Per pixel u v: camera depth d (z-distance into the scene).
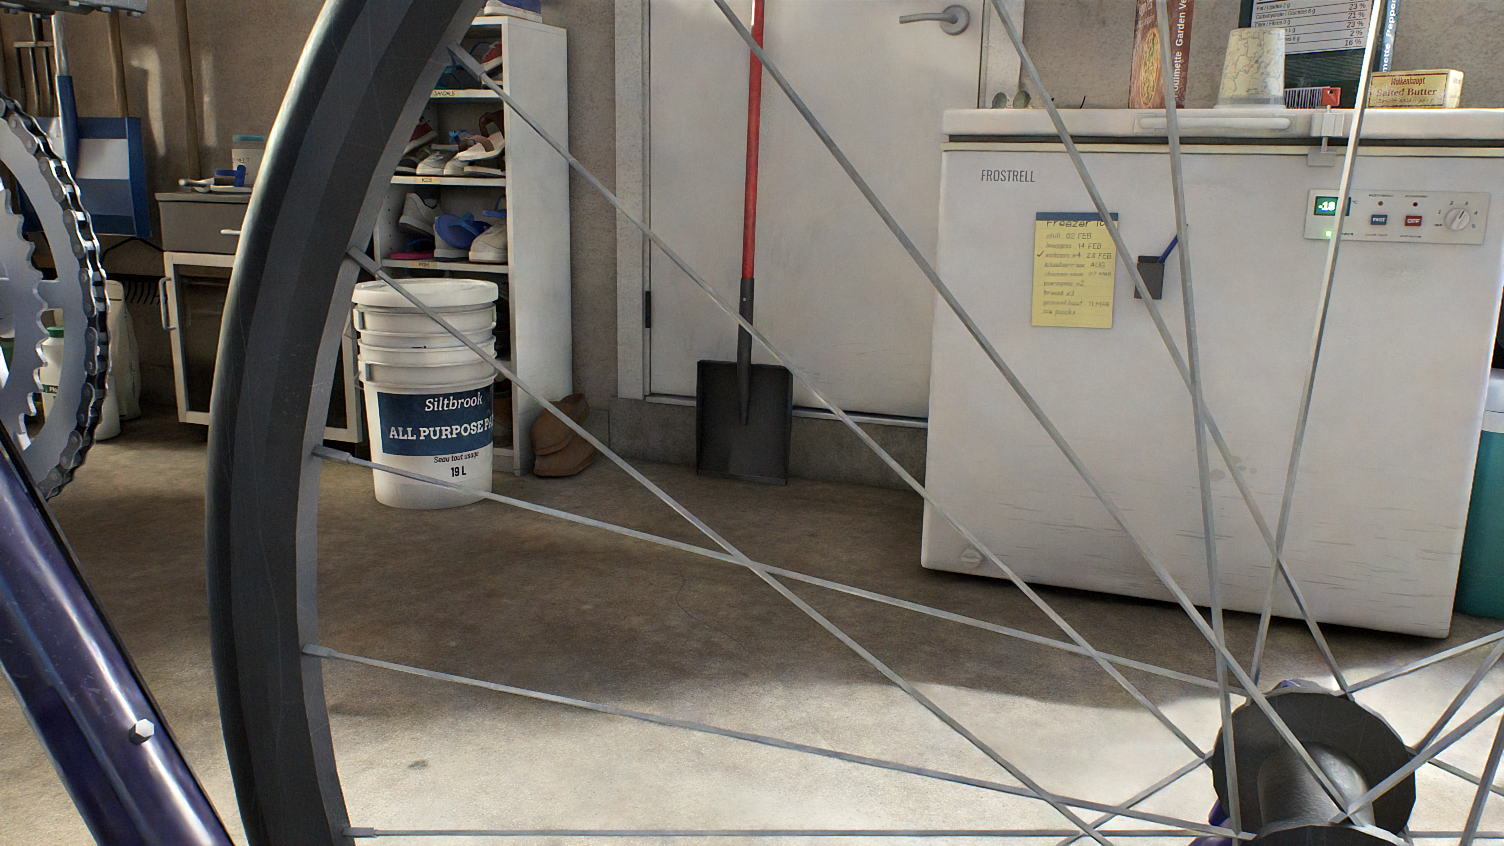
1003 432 2.091
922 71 2.623
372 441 2.607
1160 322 0.280
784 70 2.734
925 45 2.609
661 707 1.670
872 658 0.279
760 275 2.856
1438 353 1.823
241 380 0.351
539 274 2.869
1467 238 1.775
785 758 1.533
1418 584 1.899
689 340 2.959
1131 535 0.247
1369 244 1.827
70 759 0.453
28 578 0.470
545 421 2.829
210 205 2.931
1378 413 1.870
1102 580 2.081
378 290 2.494
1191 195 1.904
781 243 2.821
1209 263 1.914
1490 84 2.249
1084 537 2.077
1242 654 1.887
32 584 0.469
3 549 0.470
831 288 2.799
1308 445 1.916
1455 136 1.757
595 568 2.234
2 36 3.506
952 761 1.533
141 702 0.475
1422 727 1.649
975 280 2.055
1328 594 1.951
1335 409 1.891
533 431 2.823
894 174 2.691
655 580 2.175
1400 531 1.893
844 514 2.605
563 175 2.935
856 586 2.162
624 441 3.061
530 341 2.858
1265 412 1.929
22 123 0.497
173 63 3.364
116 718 0.461
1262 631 0.294
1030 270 2.018
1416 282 1.814
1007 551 2.132
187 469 2.883
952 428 2.123
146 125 3.445
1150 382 1.985
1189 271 0.239
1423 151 1.775
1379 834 0.233
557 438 2.830
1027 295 2.028
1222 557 2.000
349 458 0.359
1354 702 0.292
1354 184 1.818
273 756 0.377
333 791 0.388
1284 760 0.288
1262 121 1.808
